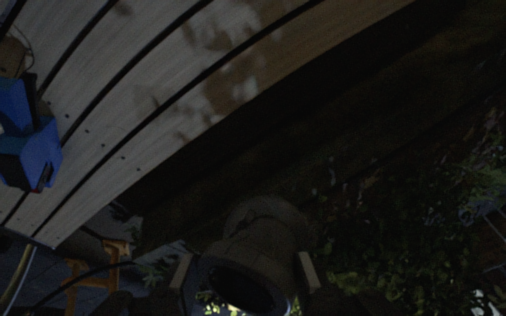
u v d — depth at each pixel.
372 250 0.513
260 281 0.116
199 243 0.870
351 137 0.660
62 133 0.375
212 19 0.309
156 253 0.882
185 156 0.861
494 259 3.555
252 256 0.119
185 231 0.827
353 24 0.341
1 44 0.256
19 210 0.481
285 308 0.120
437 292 0.500
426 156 0.785
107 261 2.194
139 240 1.071
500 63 0.537
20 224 0.518
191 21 0.306
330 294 0.097
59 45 0.278
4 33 0.251
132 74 0.339
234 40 0.336
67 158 0.413
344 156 0.686
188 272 0.122
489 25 0.581
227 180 0.885
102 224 1.769
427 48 0.681
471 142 0.802
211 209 0.852
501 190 0.667
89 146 0.407
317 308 0.091
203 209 0.874
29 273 2.246
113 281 1.744
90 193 0.487
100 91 0.345
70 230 0.566
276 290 0.114
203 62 0.350
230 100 0.403
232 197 0.827
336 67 0.722
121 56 0.317
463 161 0.693
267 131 0.913
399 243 0.510
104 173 0.457
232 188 0.849
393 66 0.731
